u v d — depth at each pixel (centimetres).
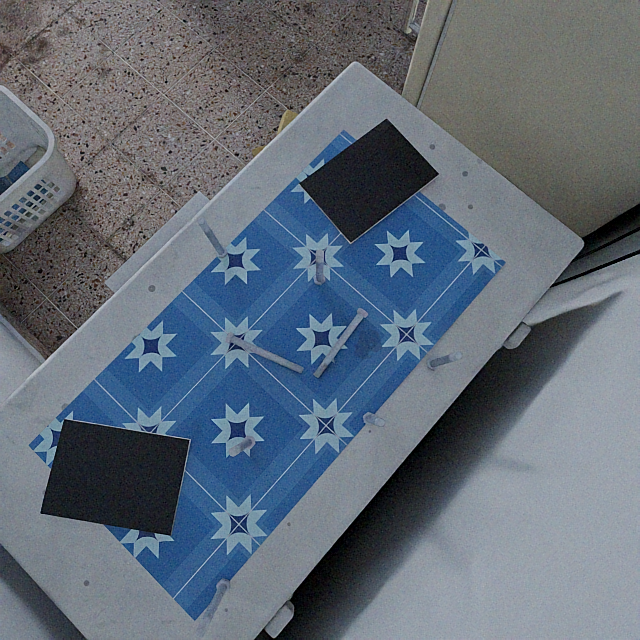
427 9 88.9
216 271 75.3
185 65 180.8
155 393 71.5
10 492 68.7
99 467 68.7
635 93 72.8
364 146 79.1
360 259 75.8
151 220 168.3
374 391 71.7
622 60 70.3
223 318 73.8
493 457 69.7
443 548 61.2
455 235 76.7
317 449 69.9
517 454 63.7
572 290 101.2
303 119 80.9
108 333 73.4
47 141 159.0
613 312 72.9
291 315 73.9
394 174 78.1
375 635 58.9
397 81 179.8
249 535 67.6
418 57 100.3
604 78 74.5
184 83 179.3
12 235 165.9
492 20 80.8
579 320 83.2
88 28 183.8
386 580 68.7
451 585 52.8
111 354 72.8
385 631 57.5
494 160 108.4
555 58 77.8
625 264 85.1
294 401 71.3
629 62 69.8
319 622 78.7
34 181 148.2
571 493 46.9
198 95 178.3
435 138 80.3
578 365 69.0
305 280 75.1
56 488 68.1
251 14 185.5
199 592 66.1
